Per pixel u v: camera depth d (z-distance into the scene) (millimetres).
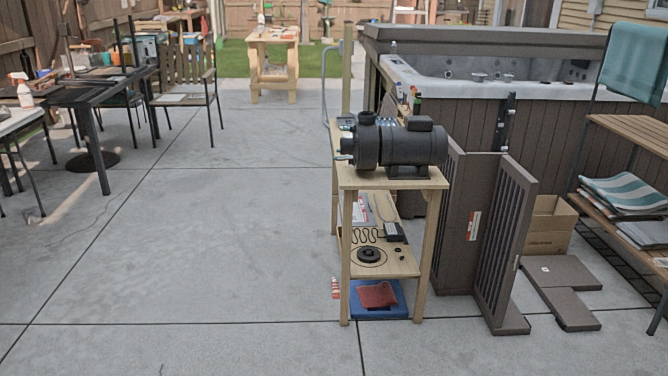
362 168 1674
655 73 1878
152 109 4128
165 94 4141
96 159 3017
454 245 2081
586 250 2603
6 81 3918
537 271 2340
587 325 1968
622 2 5430
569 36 3430
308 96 5884
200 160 3784
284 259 2478
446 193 2023
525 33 3404
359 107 5422
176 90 6116
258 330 1973
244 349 1868
